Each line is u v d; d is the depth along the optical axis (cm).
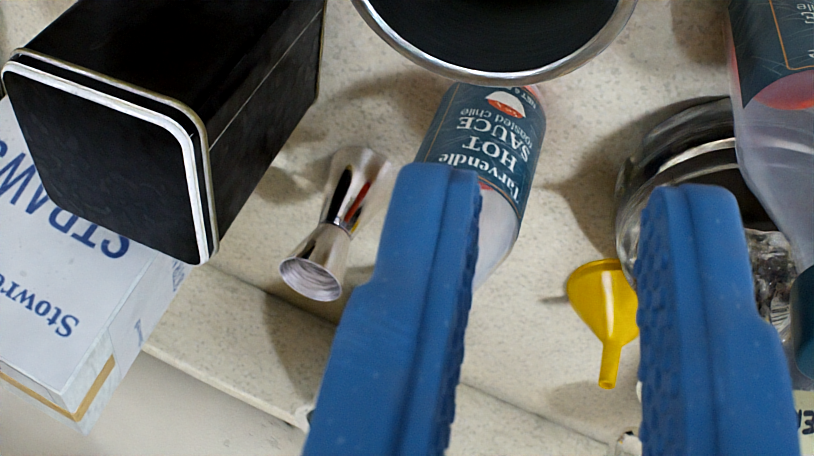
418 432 5.8
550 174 35.9
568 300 43.9
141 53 24.5
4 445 47.1
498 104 28.9
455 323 7.1
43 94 23.7
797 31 18.5
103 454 49.5
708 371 5.9
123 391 53.2
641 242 8.4
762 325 6.1
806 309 13.9
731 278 6.5
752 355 5.8
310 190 44.6
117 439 50.6
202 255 28.9
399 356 6.3
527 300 45.5
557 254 40.7
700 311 6.4
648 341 7.6
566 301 44.1
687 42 26.9
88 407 34.2
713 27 25.9
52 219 34.5
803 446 31.7
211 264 58.0
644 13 26.7
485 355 53.3
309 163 42.4
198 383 55.7
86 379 32.1
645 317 7.9
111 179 26.7
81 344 31.1
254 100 27.9
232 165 28.2
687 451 5.4
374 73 34.8
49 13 39.8
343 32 33.4
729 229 7.0
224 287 57.0
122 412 52.1
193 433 53.0
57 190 29.4
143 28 25.6
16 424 48.4
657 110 30.2
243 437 54.1
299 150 41.8
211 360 52.8
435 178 8.0
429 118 35.9
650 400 7.0
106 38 24.9
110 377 36.4
